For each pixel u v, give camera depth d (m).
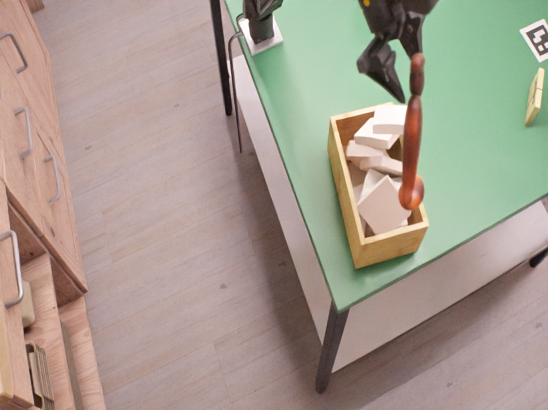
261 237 1.909
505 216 1.065
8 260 1.082
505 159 1.114
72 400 1.302
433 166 1.111
